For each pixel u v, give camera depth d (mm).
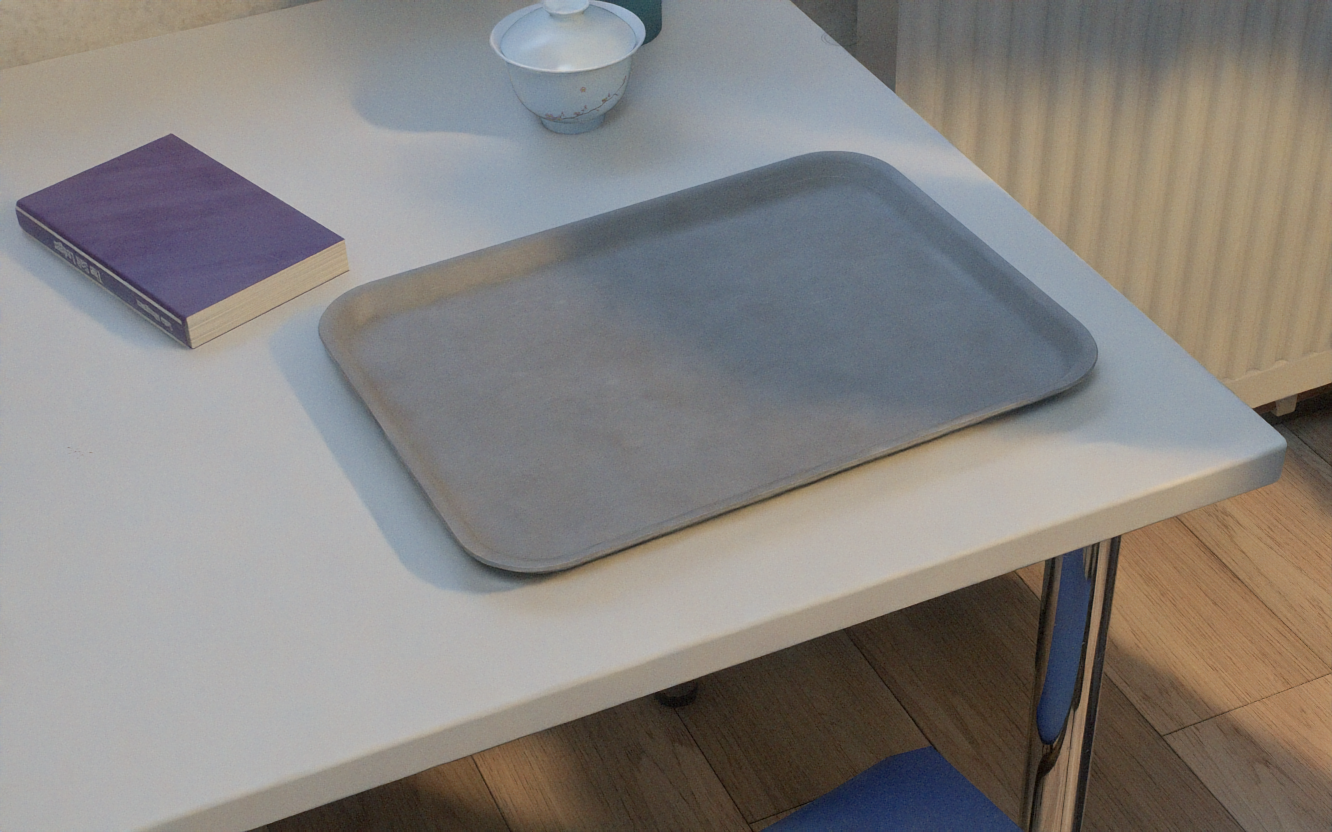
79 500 1075
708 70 1418
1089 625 1183
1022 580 2092
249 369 1161
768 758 1911
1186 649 2007
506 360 1156
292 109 1392
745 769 1901
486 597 1008
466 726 948
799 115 1367
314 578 1023
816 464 1077
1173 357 1146
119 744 939
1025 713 1946
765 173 1277
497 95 1399
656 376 1140
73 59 1457
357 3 1513
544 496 1063
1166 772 1884
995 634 2031
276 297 1205
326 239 1224
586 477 1074
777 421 1106
